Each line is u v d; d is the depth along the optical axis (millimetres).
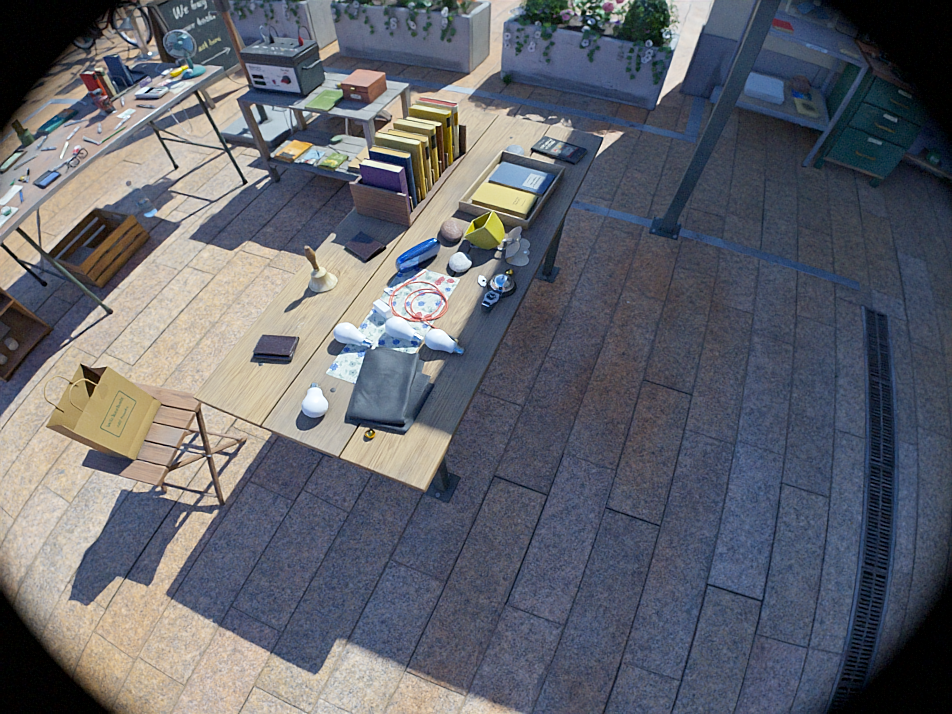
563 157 1630
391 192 1338
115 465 1321
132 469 1316
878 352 2092
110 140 1813
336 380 1152
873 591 1510
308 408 1053
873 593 1569
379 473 1030
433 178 1518
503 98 3257
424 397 1123
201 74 2106
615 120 3114
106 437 1209
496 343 1213
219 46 3078
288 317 1257
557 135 1729
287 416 1099
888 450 1826
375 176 1328
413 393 1123
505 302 1287
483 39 3416
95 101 1863
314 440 1067
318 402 1060
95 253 2182
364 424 1089
